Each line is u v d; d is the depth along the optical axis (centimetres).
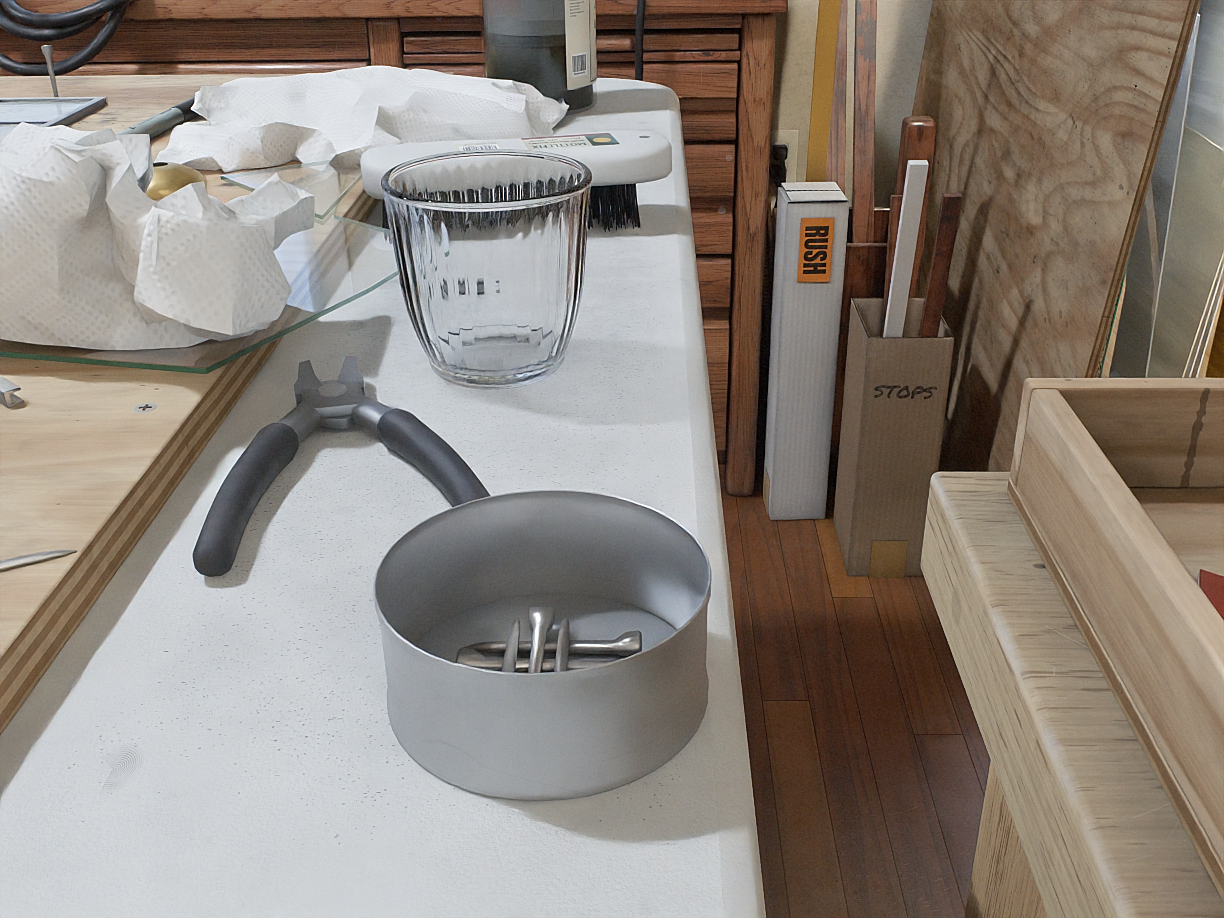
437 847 28.0
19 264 46.2
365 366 53.0
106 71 164.9
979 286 178.4
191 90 99.3
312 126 83.9
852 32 226.3
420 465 43.3
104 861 27.8
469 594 35.6
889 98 231.6
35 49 164.2
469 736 28.8
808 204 163.7
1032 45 163.3
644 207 74.1
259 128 75.6
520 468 44.4
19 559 35.4
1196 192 187.9
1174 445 36.3
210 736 31.5
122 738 31.5
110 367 48.4
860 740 141.6
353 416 46.7
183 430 43.9
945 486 38.6
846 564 172.4
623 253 66.3
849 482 169.6
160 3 158.6
